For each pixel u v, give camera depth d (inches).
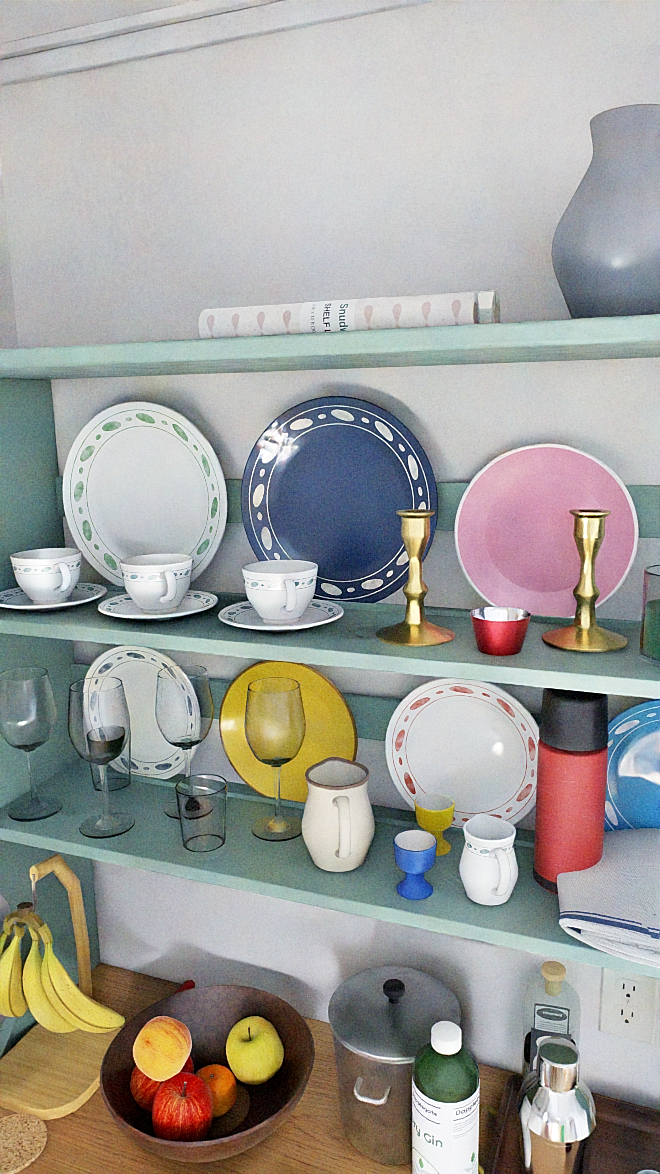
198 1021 47.44
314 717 45.44
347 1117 41.34
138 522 47.02
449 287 39.24
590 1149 35.31
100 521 47.92
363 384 41.68
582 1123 34.70
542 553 39.16
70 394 48.08
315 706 45.30
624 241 29.41
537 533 39.09
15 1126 42.75
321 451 42.28
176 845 41.99
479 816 37.88
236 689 46.50
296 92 40.01
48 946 43.10
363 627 38.53
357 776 40.50
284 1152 41.31
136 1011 51.24
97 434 46.49
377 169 39.36
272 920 50.34
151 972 54.75
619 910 34.16
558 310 37.71
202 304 43.97
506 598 39.81
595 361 37.58
